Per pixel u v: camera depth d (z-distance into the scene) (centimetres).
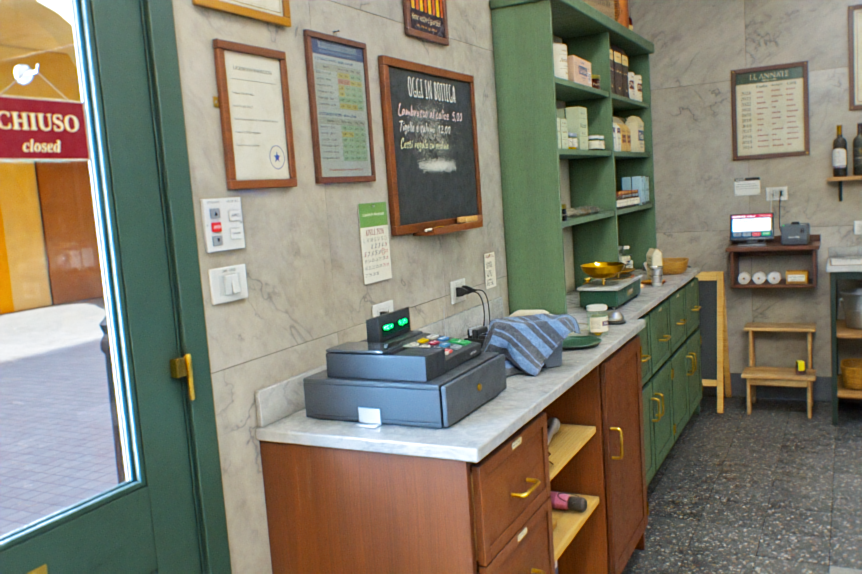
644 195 473.4
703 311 496.8
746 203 503.4
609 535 268.5
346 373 195.3
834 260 461.7
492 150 328.1
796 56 479.9
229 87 187.3
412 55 268.5
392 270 255.3
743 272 492.5
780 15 480.9
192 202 175.5
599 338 268.4
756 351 512.4
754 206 501.5
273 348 202.1
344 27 232.4
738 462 404.0
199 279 177.1
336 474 186.9
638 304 355.9
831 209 482.3
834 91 473.3
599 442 263.2
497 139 332.9
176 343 173.6
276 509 196.7
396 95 255.4
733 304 515.0
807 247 462.7
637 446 301.3
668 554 311.3
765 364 511.0
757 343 511.5
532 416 196.9
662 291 390.5
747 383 479.3
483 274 318.7
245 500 192.2
